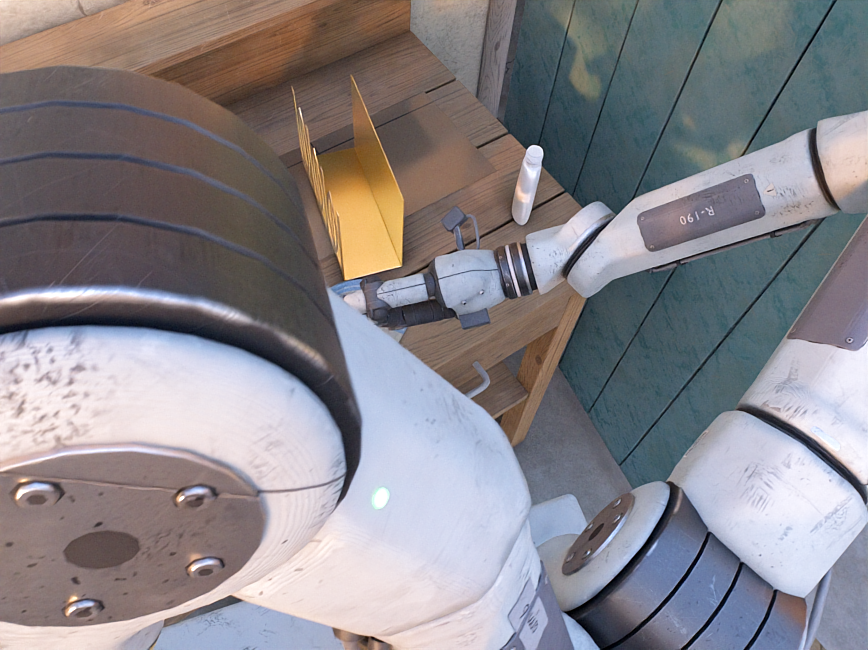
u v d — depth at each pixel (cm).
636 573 41.3
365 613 20.4
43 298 10.7
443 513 19.9
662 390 144.6
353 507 17.3
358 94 103.6
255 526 14.1
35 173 12.7
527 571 25.9
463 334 102.6
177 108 15.7
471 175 116.9
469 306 79.2
